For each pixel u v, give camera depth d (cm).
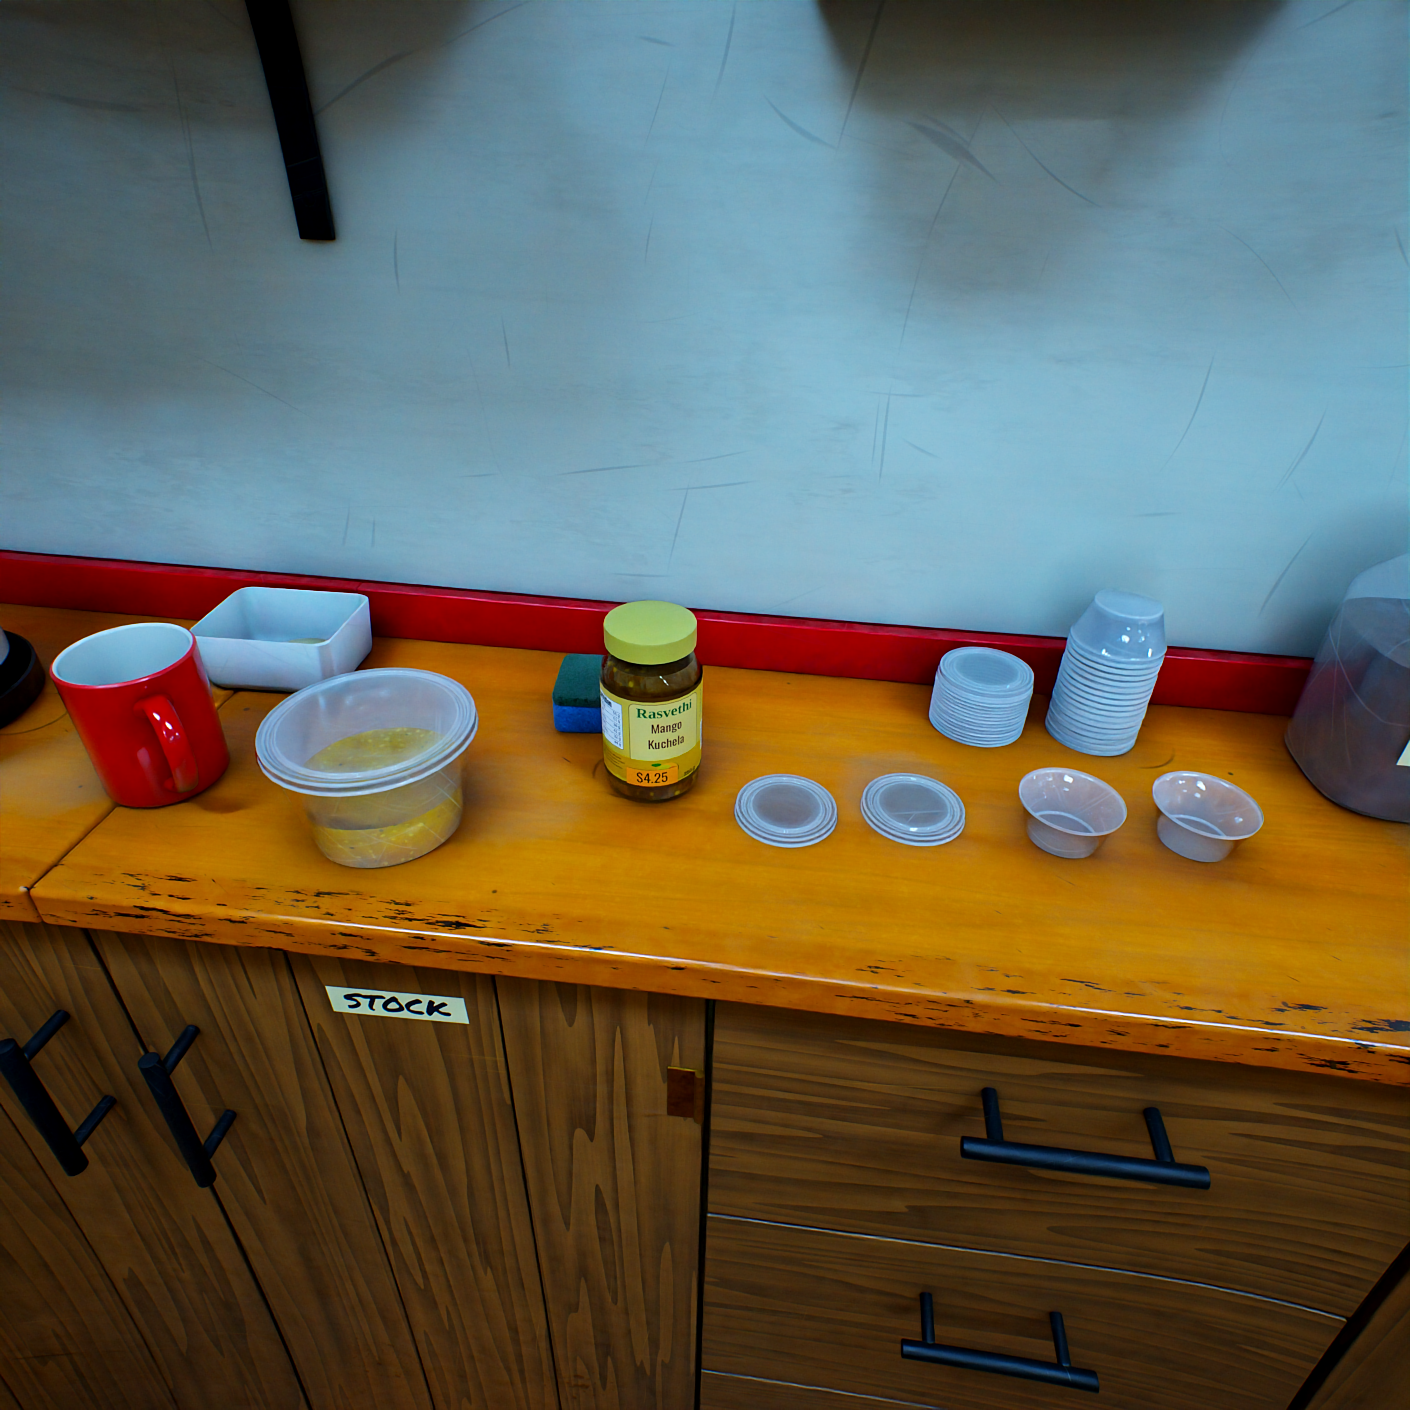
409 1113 64.5
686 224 60.1
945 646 72.6
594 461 69.6
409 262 63.5
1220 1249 61.7
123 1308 86.4
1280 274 57.7
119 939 57.8
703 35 54.6
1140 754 67.5
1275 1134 54.7
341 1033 60.4
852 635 73.0
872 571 71.7
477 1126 64.4
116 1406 96.9
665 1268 72.1
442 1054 60.3
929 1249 66.1
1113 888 55.8
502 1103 62.5
